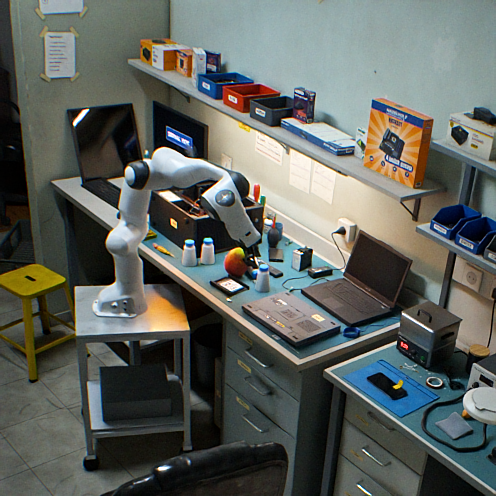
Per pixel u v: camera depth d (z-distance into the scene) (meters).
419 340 2.968
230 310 3.146
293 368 2.932
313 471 3.335
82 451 3.555
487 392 2.410
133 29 3.832
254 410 3.285
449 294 3.189
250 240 2.701
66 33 3.598
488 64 2.747
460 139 2.647
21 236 5.059
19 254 4.921
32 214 3.997
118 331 3.139
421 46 2.921
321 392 3.099
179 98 4.115
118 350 4.251
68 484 3.371
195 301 4.308
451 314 3.030
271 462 2.164
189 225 3.392
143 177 2.824
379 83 3.125
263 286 3.293
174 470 1.998
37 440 3.562
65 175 3.958
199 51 3.560
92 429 3.363
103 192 3.831
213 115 3.956
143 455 3.605
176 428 3.502
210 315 4.329
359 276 3.422
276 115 3.298
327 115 3.389
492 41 2.705
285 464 2.212
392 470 2.901
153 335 3.192
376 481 2.991
